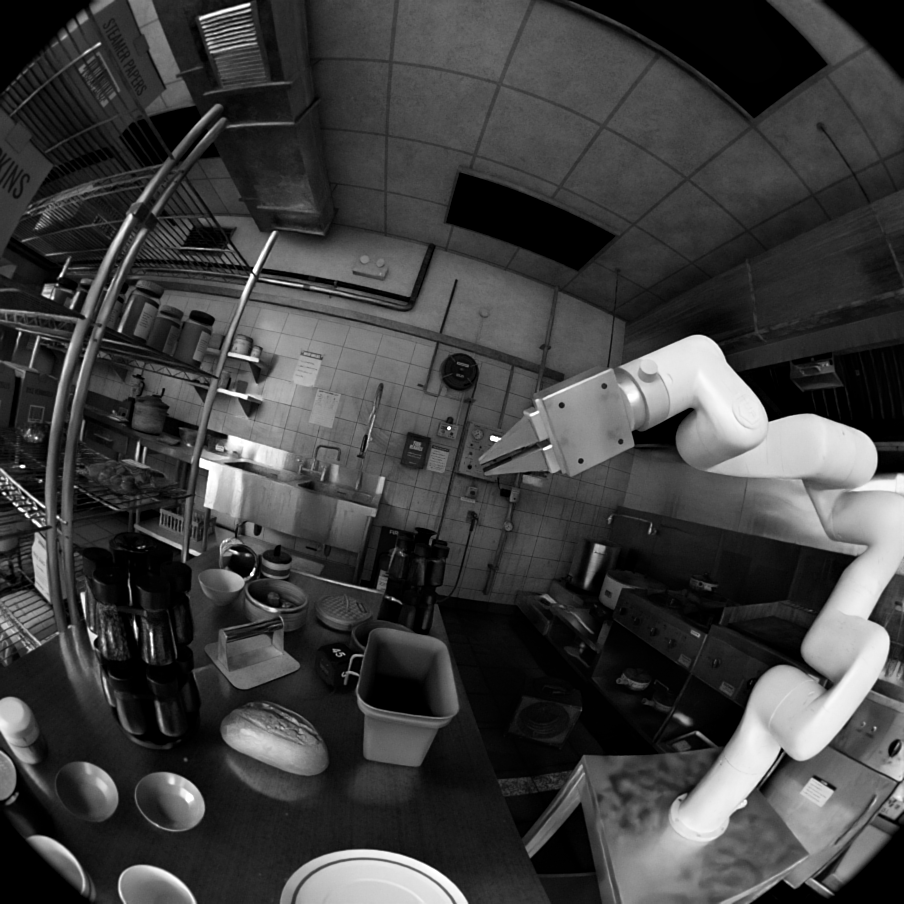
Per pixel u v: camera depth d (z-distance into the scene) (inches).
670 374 11.46
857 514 9.26
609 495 122.69
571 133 48.48
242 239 96.15
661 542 92.94
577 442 12.77
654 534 96.90
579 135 48.34
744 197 43.04
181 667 10.05
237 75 25.58
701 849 5.55
